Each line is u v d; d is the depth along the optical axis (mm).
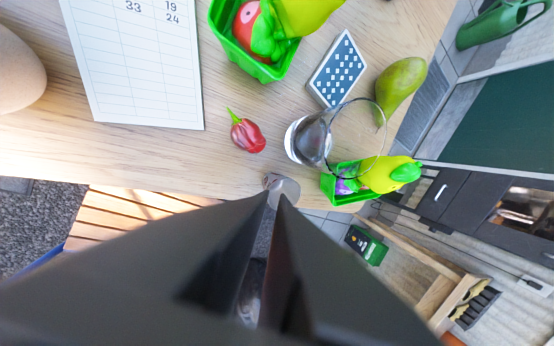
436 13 215
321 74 175
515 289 828
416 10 203
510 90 1060
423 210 967
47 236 709
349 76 188
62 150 130
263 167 201
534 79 984
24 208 651
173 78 134
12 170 124
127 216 411
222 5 105
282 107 183
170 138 154
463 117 1237
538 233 781
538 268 784
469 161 1127
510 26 996
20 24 103
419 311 829
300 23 97
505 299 840
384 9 187
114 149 142
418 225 1275
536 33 1039
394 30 201
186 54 131
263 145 175
